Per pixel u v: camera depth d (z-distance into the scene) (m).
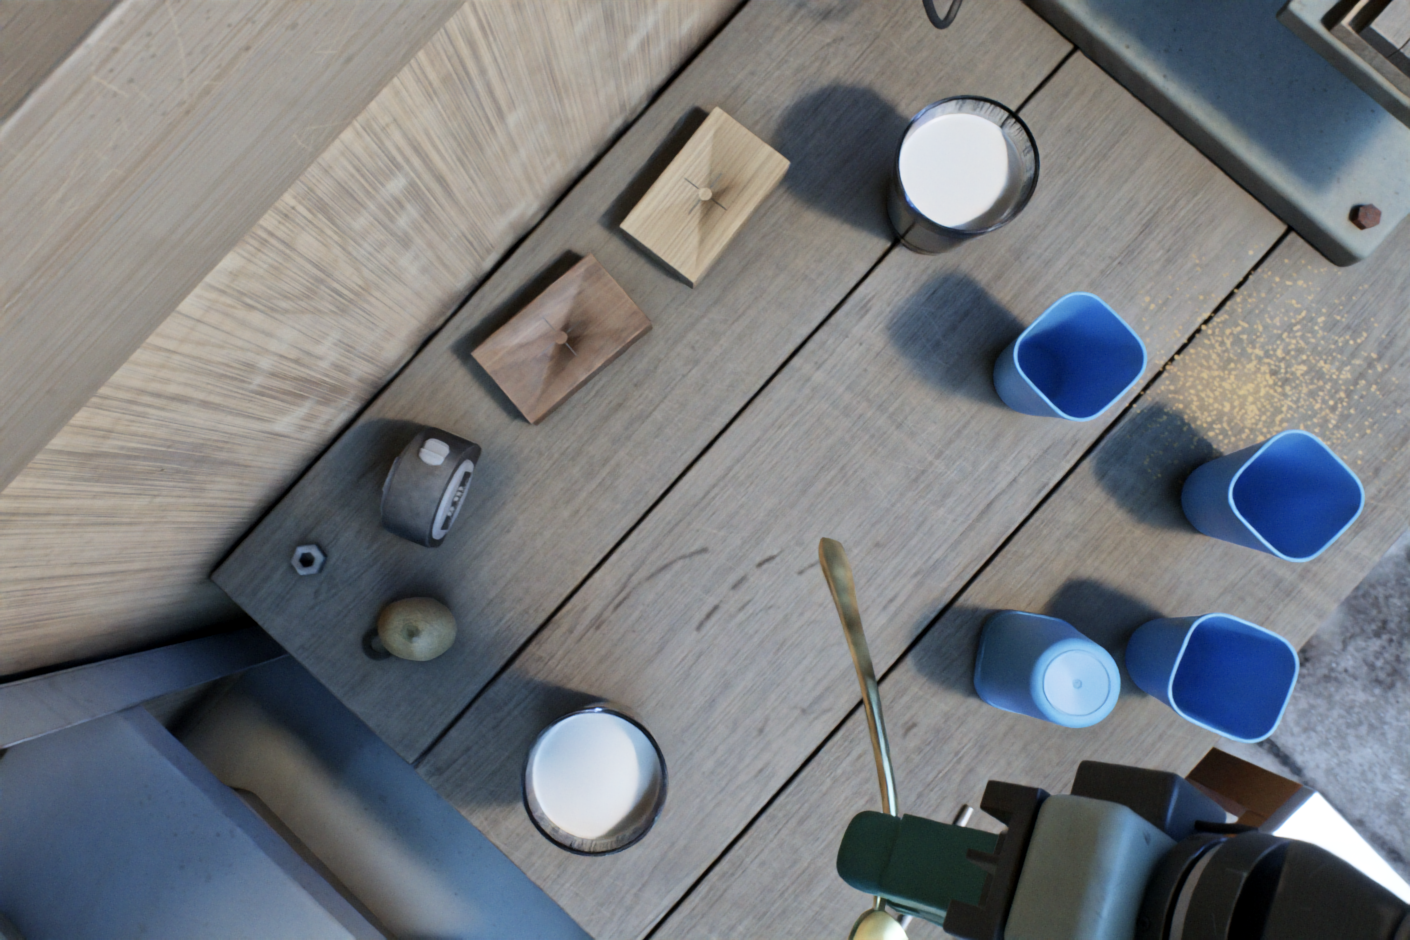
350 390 0.741
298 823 1.019
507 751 0.762
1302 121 0.746
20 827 0.667
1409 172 0.743
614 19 0.637
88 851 0.665
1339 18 0.608
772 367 0.774
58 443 0.485
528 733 0.762
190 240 0.409
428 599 0.743
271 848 0.672
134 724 0.673
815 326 0.777
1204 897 0.315
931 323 0.774
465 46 0.517
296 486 0.777
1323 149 0.745
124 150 0.342
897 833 0.423
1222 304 0.773
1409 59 0.583
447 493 0.713
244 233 0.436
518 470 0.774
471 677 0.765
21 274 0.346
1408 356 0.765
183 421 0.570
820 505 0.768
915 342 0.773
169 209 0.384
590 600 0.767
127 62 0.315
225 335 0.537
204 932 0.660
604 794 0.677
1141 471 0.764
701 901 0.752
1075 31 0.767
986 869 0.365
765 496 0.769
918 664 0.759
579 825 0.677
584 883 0.755
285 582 0.772
